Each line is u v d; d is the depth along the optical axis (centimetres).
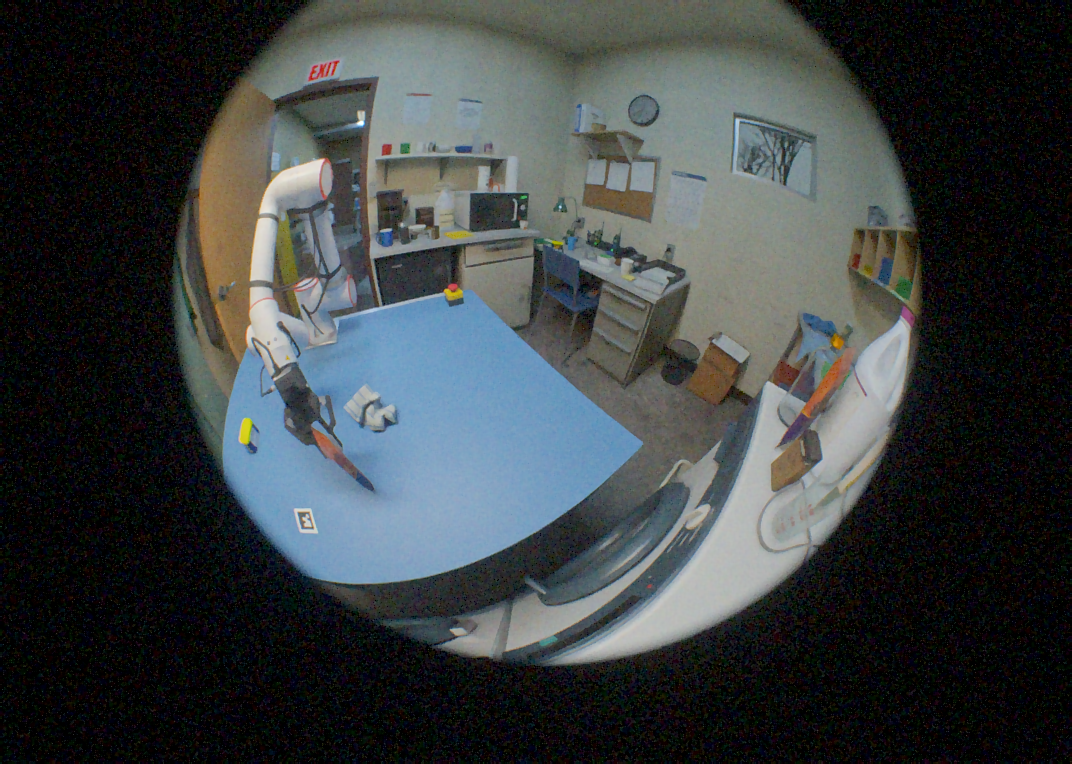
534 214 241.3
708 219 143.3
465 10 84.6
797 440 13.9
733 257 134.0
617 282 142.4
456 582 34.8
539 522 29.6
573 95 203.1
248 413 19.2
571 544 61.7
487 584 37.6
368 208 138.7
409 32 81.2
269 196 26.0
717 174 127.6
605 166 199.9
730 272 138.0
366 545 14.0
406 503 27.2
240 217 41.7
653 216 179.2
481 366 68.4
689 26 72.7
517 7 89.3
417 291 139.9
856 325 49.6
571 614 8.9
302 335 32.5
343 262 174.8
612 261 170.4
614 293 145.4
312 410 23.1
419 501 28.6
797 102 51.7
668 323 167.5
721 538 9.9
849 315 58.7
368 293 240.4
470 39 115.0
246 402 21.2
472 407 54.3
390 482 30.1
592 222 231.5
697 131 127.2
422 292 142.5
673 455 105.4
